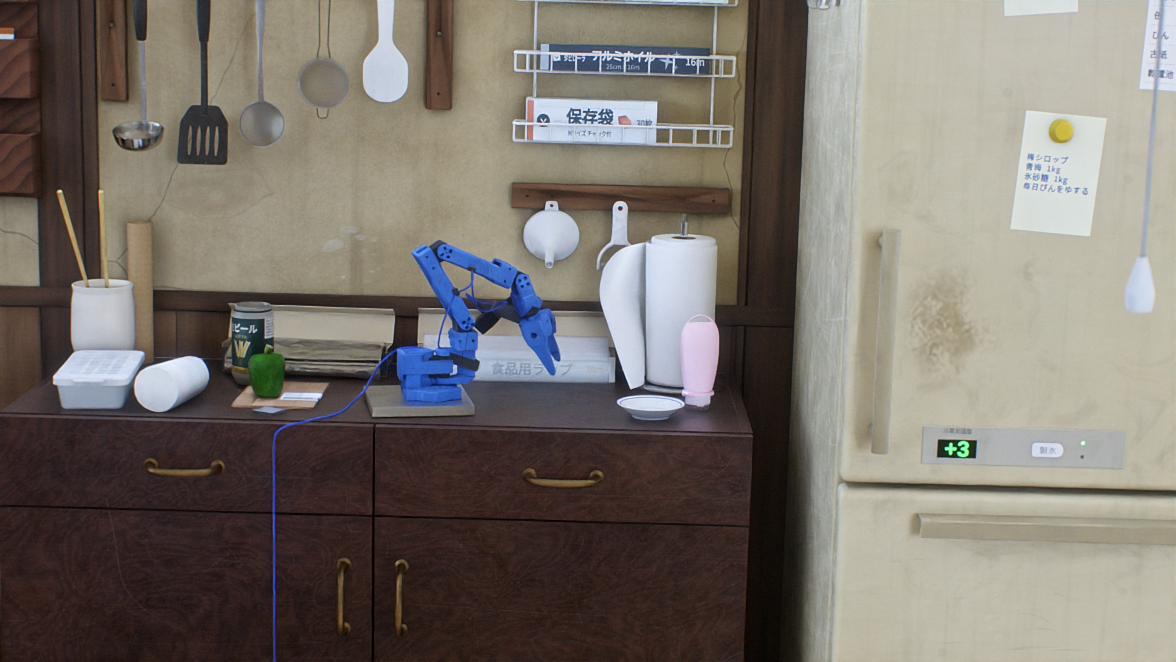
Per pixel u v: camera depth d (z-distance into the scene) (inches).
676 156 128.60
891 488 102.52
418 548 114.55
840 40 107.37
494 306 121.00
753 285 129.88
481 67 127.66
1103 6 97.49
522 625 115.34
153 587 115.11
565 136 125.17
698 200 128.36
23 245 130.01
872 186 99.19
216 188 129.22
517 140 125.71
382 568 114.79
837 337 105.09
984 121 98.56
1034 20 97.64
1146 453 101.56
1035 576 102.80
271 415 114.75
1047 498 102.14
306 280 130.28
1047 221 99.42
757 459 132.01
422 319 128.69
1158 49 34.23
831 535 105.45
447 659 115.76
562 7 126.93
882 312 97.91
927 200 99.30
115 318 123.94
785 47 127.06
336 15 127.14
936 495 102.15
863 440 101.56
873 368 100.87
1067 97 98.31
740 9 126.86
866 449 101.64
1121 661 103.60
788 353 130.68
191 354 131.24
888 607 103.17
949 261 99.85
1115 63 97.99
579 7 126.92
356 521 114.29
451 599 115.09
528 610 115.17
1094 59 97.96
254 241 129.84
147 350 128.86
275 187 129.18
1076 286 100.02
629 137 125.15
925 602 103.10
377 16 127.13
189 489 114.02
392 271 130.12
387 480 113.83
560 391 123.83
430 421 114.61
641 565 114.62
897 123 98.61
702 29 127.11
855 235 99.82
